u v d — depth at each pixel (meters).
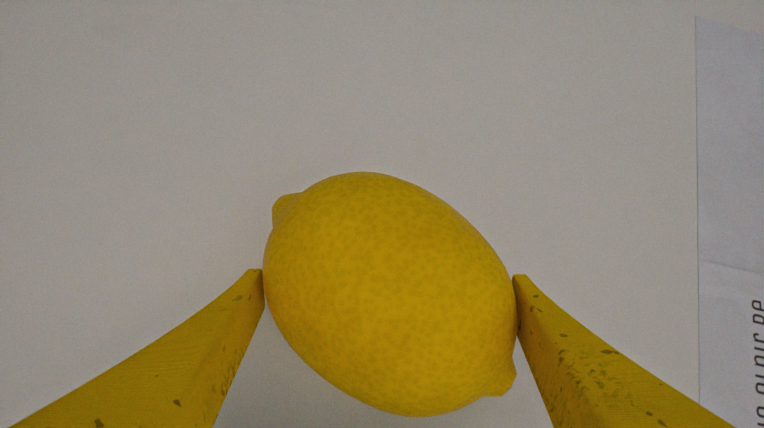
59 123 0.163
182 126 0.167
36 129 0.161
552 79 0.191
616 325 0.164
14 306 0.144
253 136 0.169
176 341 0.097
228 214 0.160
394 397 0.109
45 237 0.151
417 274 0.105
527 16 0.199
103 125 0.164
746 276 0.175
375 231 0.109
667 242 0.175
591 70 0.194
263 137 0.170
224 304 0.112
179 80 0.172
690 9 0.210
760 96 0.200
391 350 0.104
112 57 0.172
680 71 0.199
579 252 0.170
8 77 0.165
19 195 0.154
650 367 0.161
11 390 0.138
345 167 0.170
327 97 0.177
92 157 0.160
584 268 0.169
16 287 0.146
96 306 0.147
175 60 0.175
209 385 0.093
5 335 0.142
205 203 0.160
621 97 0.192
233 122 0.170
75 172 0.158
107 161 0.161
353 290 0.105
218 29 0.180
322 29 0.186
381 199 0.115
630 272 0.170
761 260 0.177
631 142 0.186
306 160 0.169
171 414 0.079
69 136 0.162
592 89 0.192
